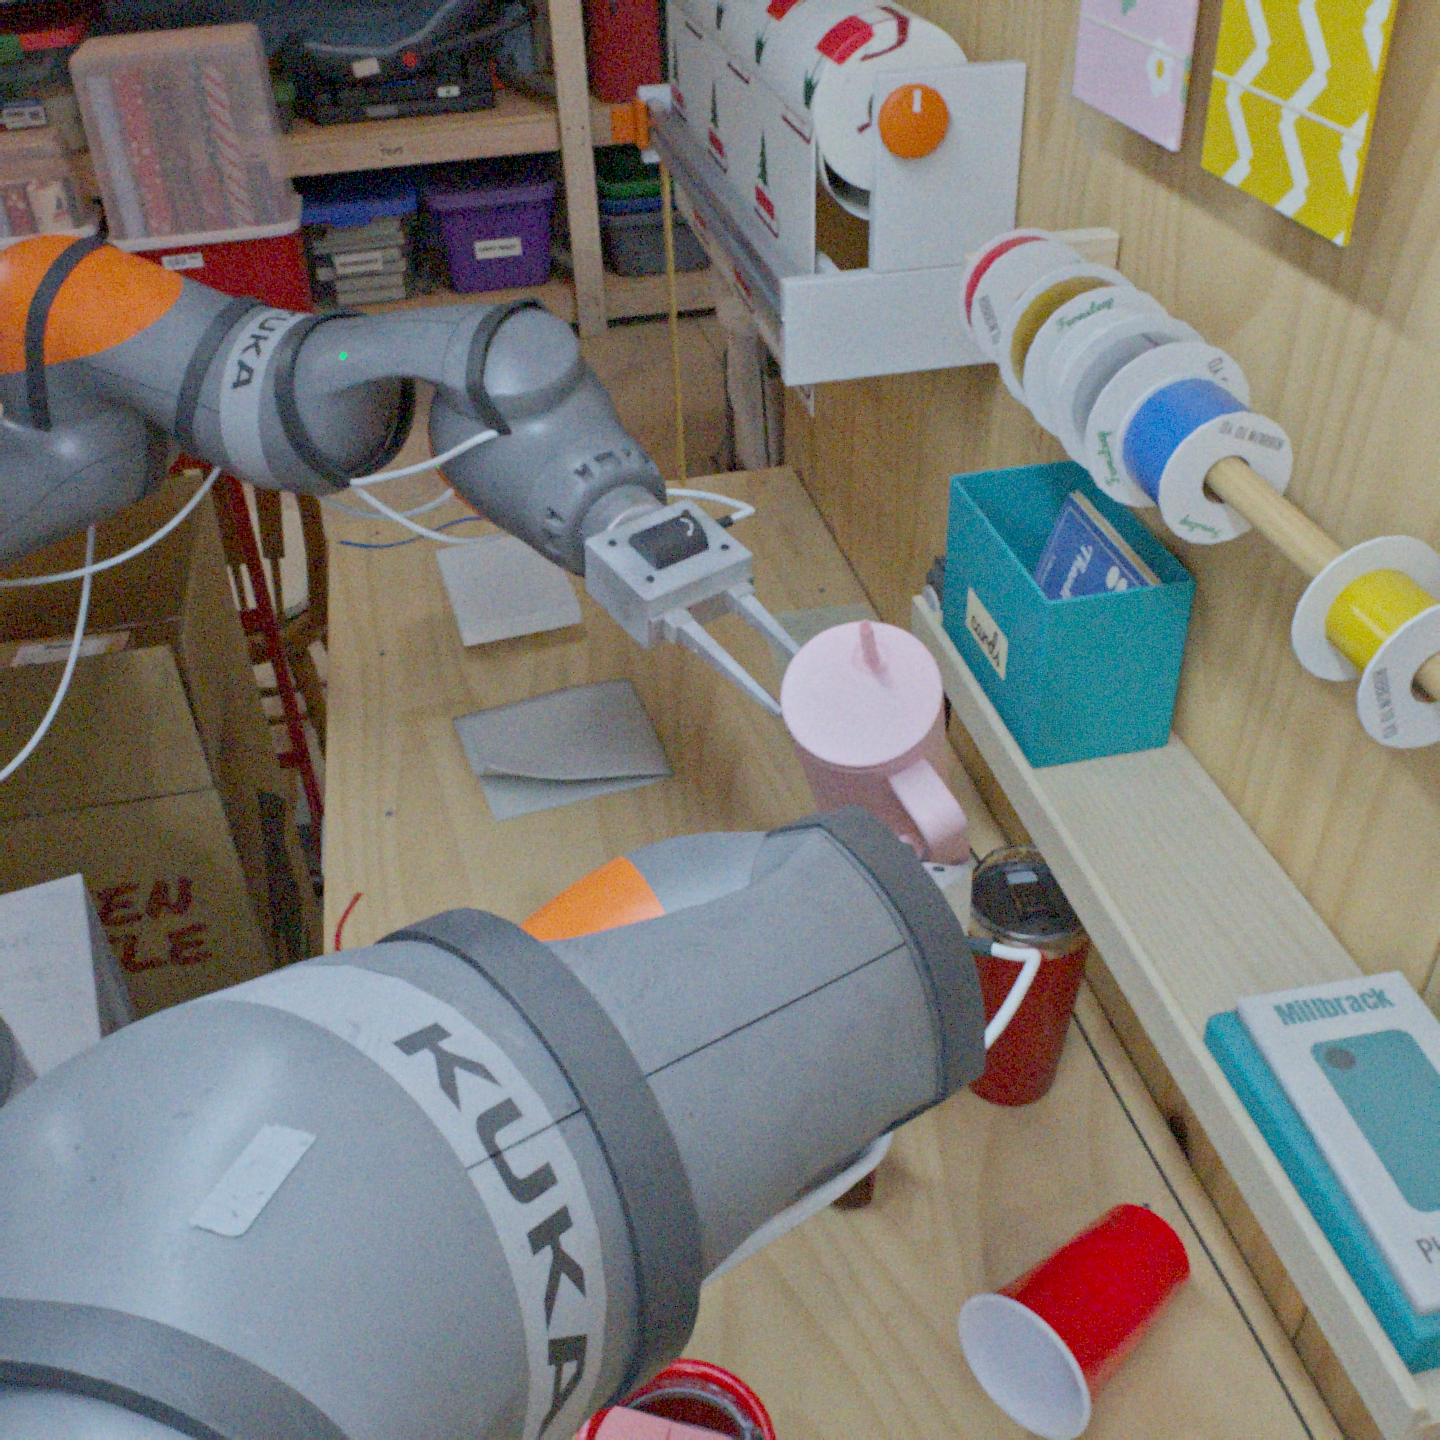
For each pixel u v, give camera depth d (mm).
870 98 1019
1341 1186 617
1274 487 691
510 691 1507
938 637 1007
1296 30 625
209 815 1654
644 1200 329
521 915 1235
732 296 3374
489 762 1397
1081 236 901
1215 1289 927
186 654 1547
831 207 1547
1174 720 941
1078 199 959
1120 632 860
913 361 1111
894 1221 979
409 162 4317
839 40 1003
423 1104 295
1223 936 785
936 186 1035
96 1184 259
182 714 1566
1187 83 728
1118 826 863
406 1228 270
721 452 3992
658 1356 345
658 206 4556
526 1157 306
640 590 908
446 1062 310
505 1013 337
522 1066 325
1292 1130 644
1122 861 837
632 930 385
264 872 1848
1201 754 911
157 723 1566
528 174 4620
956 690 984
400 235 4532
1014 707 916
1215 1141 692
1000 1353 881
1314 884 801
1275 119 652
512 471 980
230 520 2299
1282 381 756
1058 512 1004
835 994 403
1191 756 914
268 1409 226
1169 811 872
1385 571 573
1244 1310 914
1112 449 732
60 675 1503
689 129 1489
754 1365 898
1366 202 663
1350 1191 609
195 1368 226
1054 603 837
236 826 1709
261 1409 225
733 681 889
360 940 1217
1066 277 804
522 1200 299
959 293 886
